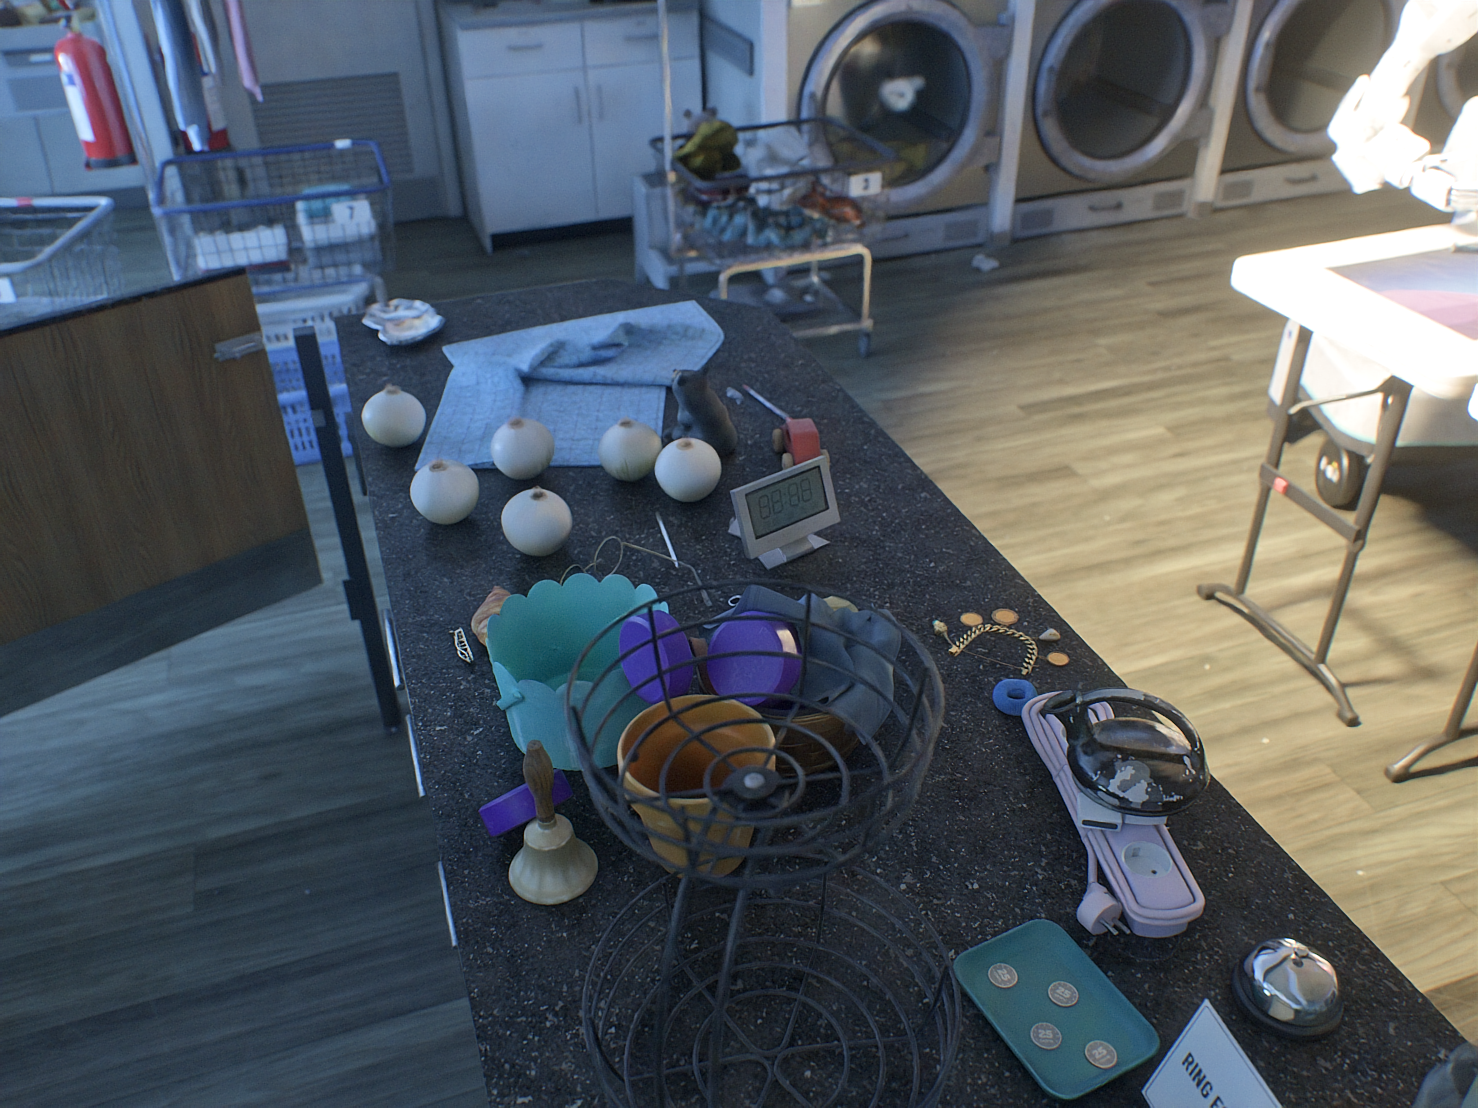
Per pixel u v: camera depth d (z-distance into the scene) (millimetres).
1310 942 1089
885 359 4240
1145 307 4566
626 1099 976
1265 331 4371
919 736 1315
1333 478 3359
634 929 1029
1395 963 2173
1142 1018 1008
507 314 2274
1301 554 3221
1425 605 3030
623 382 2007
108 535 2552
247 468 2692
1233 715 2711
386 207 3883
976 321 4490
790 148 3946
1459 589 3082
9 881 2383
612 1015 1039
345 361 2117
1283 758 2598
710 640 1291
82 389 2401
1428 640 2917
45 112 5046
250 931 2273
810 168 3915
